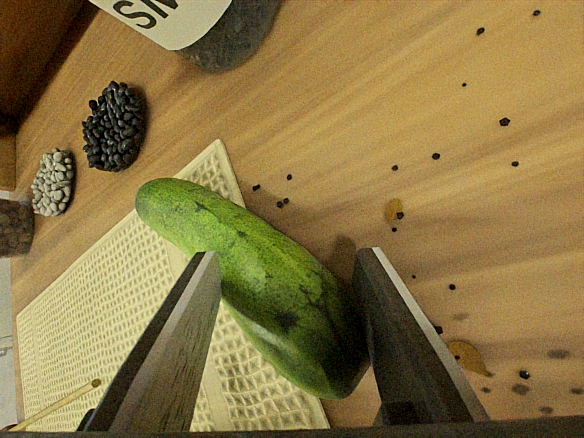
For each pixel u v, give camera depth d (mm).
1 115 417
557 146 88
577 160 85
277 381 135
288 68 148
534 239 89
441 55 108
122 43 252
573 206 85
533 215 90
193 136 186
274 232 110
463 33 104
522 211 92
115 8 116
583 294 82
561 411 83
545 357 86
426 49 111
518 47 95
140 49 233
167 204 127
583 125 85
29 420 285
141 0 111
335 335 79
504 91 96
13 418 2358
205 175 173
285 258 95
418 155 110
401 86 116
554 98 89
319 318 81
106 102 232
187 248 119
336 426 121
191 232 115
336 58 133
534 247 89
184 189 133
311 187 135
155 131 211
